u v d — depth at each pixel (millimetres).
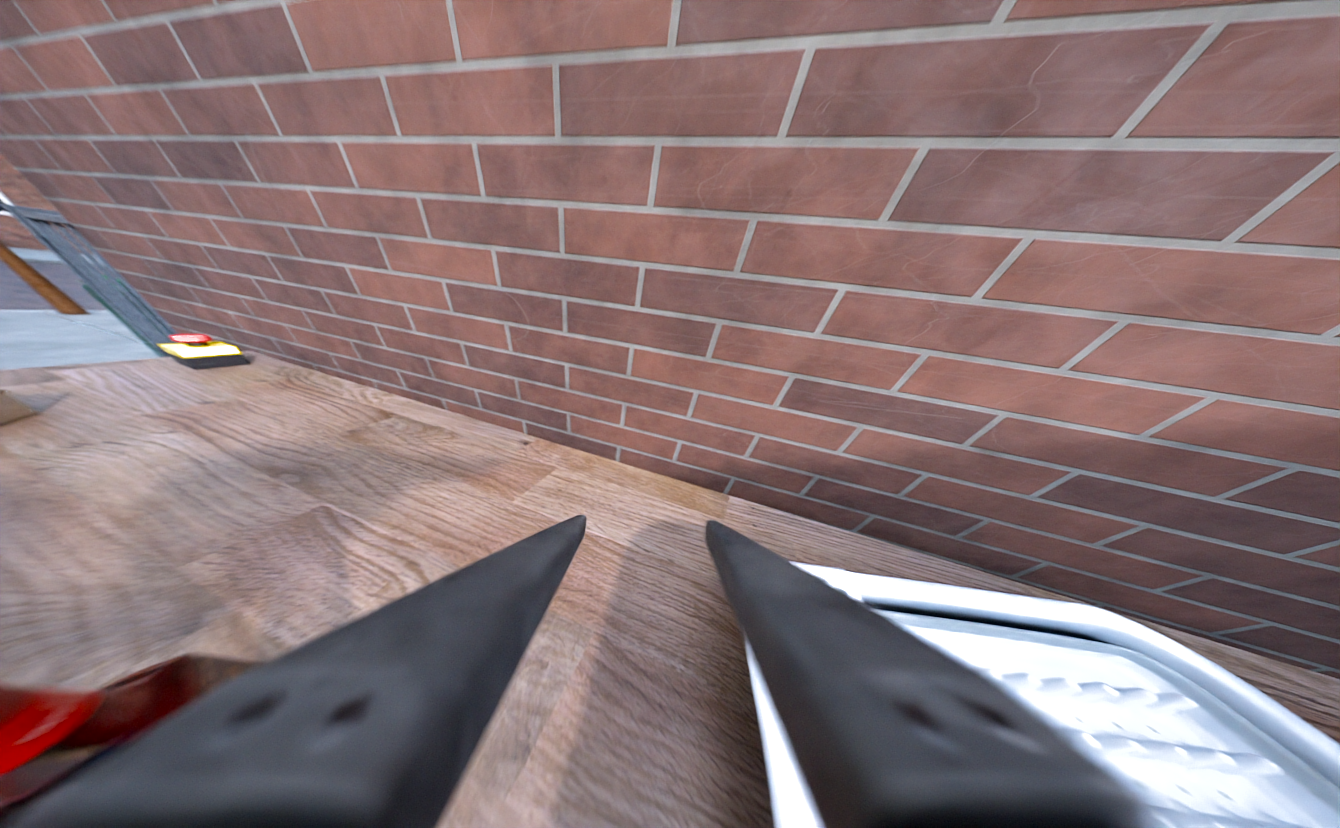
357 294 471
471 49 243
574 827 131
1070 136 176
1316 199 163
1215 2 142
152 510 251
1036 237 204
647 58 213
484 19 229
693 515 333
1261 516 258
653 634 210
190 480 287
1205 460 247
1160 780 150
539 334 399
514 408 516
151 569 207
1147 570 320
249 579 210
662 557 274
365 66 275
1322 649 309
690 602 236
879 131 199
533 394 477
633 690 179
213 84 336
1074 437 268
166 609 187
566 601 224
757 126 216
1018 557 363
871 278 247
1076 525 316
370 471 332
